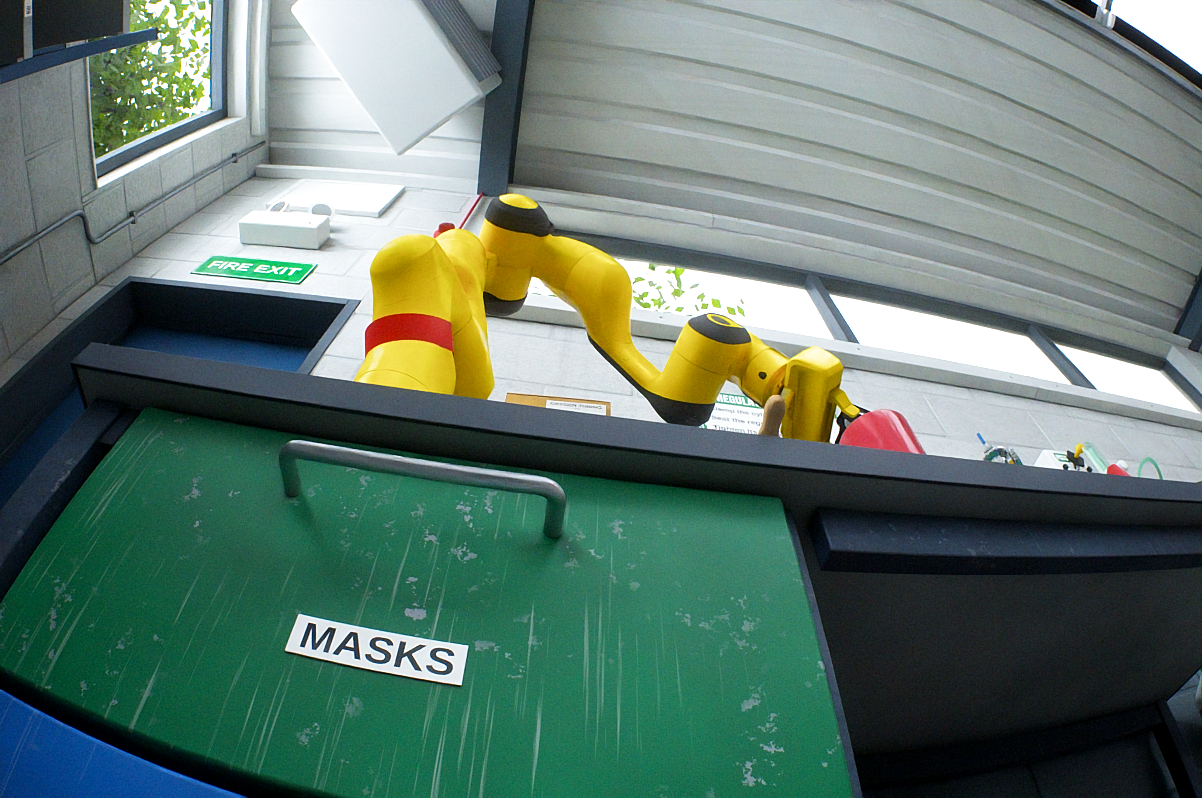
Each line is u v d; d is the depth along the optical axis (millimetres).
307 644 305
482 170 2603
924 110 2590
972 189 2809
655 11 2425
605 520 429
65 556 300
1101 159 2627
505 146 2547
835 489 487
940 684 676
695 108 2642
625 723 305
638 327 1813
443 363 700
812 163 2764
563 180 2830
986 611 593
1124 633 660
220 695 266
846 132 2675
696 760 291
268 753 249
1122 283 3019
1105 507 513
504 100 2438
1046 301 2912
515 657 329
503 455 468
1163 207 2730
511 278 1081
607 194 2867
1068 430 1808
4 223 1133
